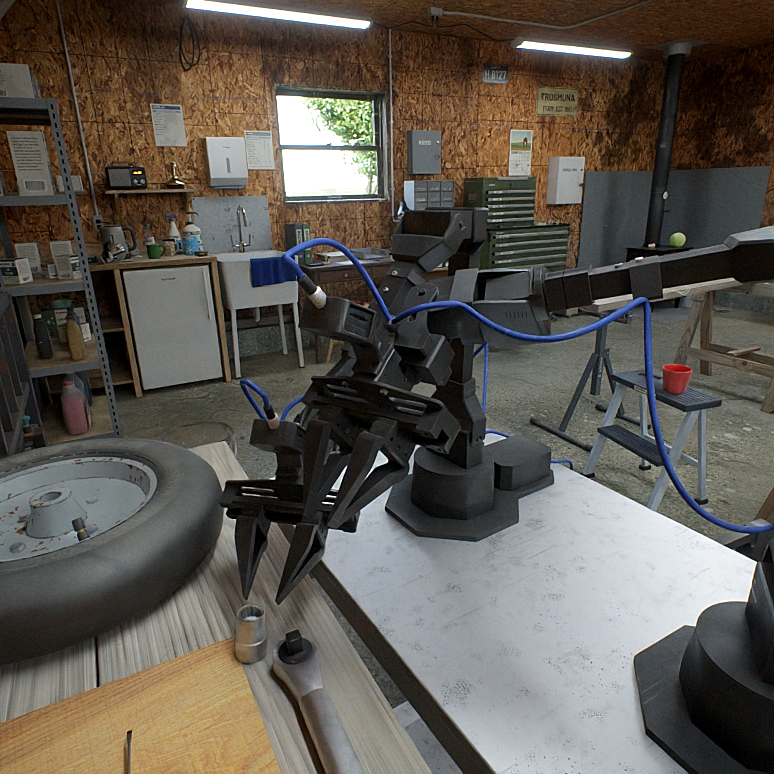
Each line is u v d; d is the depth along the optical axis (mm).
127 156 3995
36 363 2841
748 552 1296
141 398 3782
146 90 3936
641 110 6164
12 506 701
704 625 519
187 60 4001
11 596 500
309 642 519
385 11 4166
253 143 4366
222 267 3839
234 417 3423
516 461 898
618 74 5871
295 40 4300
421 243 690
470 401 803
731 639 502
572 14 4348
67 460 759
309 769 427
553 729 512
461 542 786
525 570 725
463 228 686
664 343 4783
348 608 707
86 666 526
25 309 3245
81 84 3752
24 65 2441
